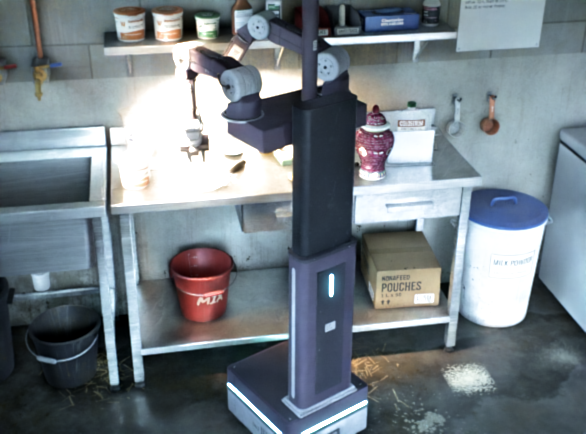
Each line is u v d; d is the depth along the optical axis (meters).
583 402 3.634
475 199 4.054
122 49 3.367
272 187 3.396
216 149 3.738
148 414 3.538
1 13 3.454
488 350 3.950
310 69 2.736
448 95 3.993
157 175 3.489
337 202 2.887
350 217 2.954
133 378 3.747
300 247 2.885
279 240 4.169
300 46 2.958
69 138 3.716
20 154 3.668
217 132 3.833
